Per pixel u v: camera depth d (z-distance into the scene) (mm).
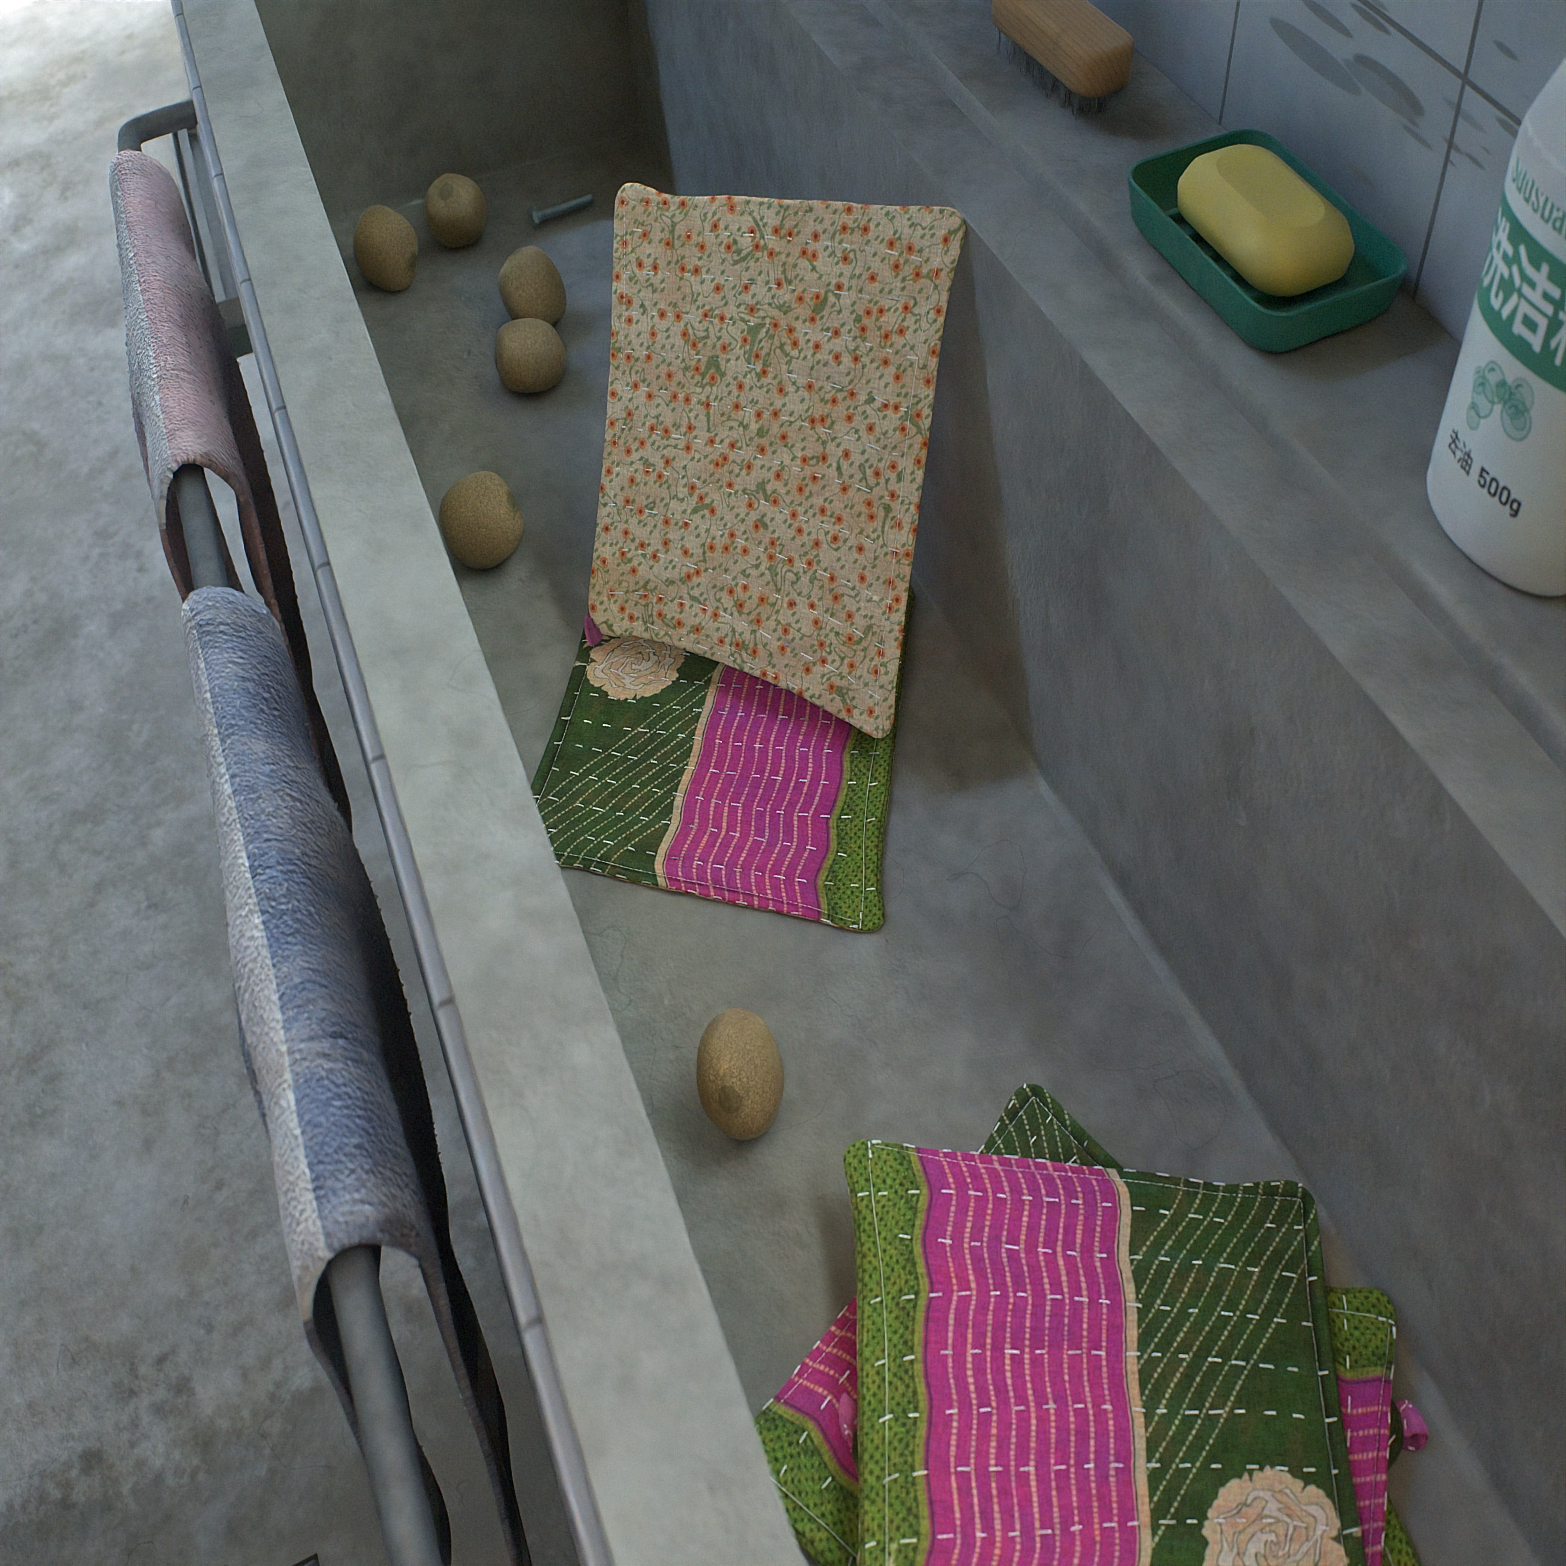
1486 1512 569
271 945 558
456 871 491
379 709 536
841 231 754
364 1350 473
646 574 832
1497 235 505
